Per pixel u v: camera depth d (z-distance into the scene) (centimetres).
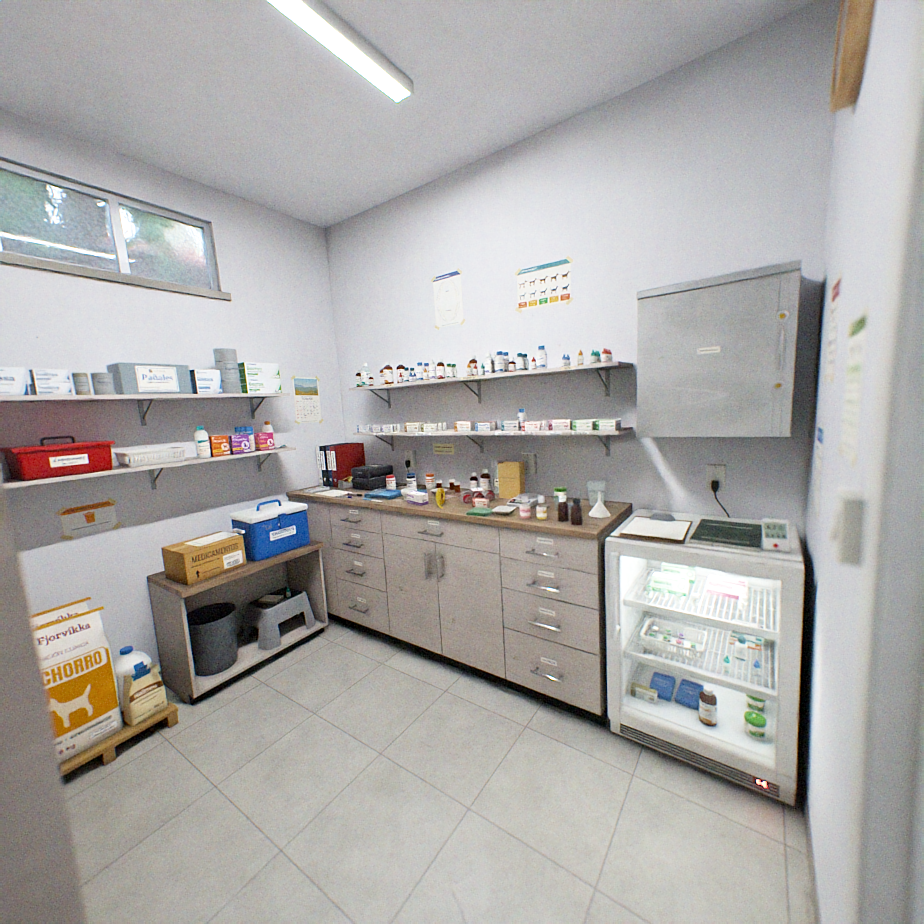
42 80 170.2
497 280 238.5
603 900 126.0
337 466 297.5
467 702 208.3
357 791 164.5
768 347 155.1
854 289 94.0
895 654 61.2
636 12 152.6
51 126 195.6
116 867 144.1
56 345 198.8
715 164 175.8
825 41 154.1
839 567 95.4
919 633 59.5
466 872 134.8
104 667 188.1
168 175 232.4
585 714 193.5
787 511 178.3
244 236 265.5
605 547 168.3
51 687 174.9
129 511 222.8
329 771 174.1
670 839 141.6
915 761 61.9
